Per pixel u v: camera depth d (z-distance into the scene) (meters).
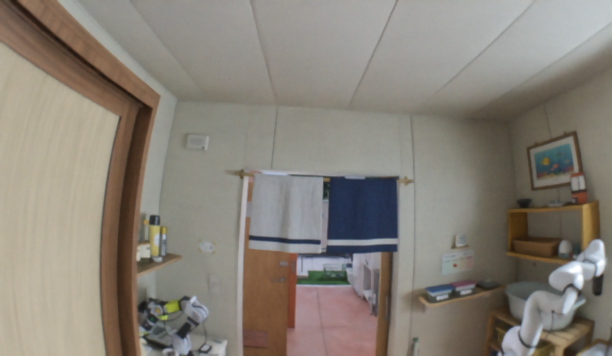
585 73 0.931
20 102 0.196
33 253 0.186
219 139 1.493
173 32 0.852
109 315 0.311
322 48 0.969
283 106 1.597
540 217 1.251
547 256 0.975
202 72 1.173
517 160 1.572
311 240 1.298
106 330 0.285
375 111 1.627
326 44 0.942
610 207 0.753
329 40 0.916
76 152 0.317
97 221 0.355
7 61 0.167
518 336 0.560
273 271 2.083
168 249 1.221
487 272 1.319
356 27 0.837
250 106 1.587
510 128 1.686
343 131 1.584
